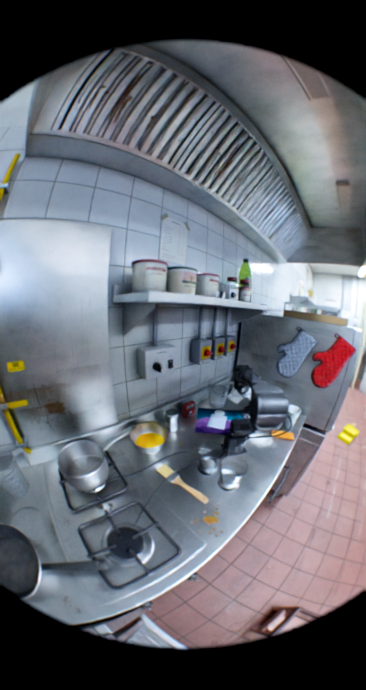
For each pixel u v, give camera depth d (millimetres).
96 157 310
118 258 531
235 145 405
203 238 781
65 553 141
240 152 441
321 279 3566
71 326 469
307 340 767
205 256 817
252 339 1060
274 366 963
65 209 355
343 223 891
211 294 645
